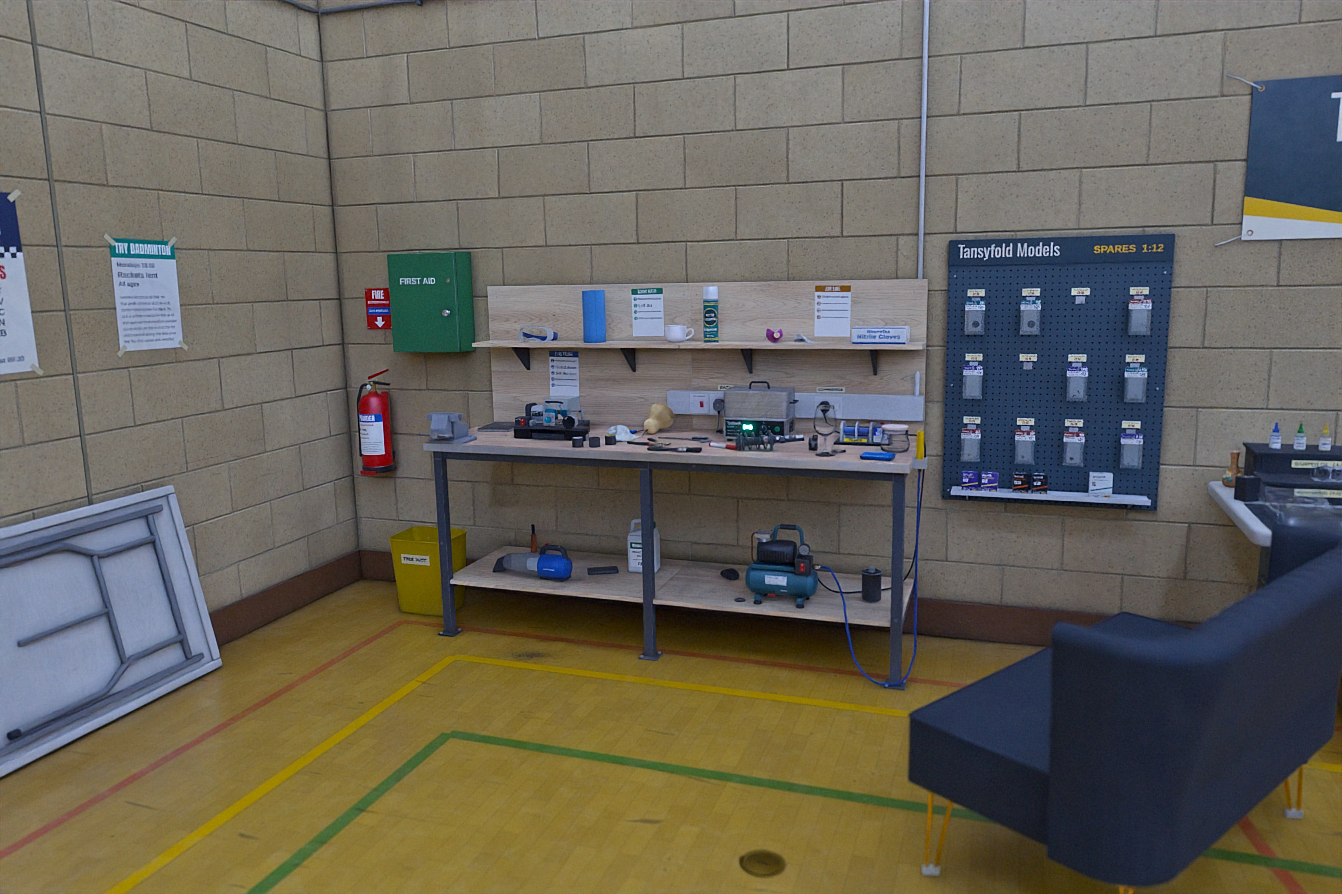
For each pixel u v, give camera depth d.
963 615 4.047
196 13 3.925
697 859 2.571
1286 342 3.518
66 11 3.390
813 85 3.913
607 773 3.026
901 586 3.539
